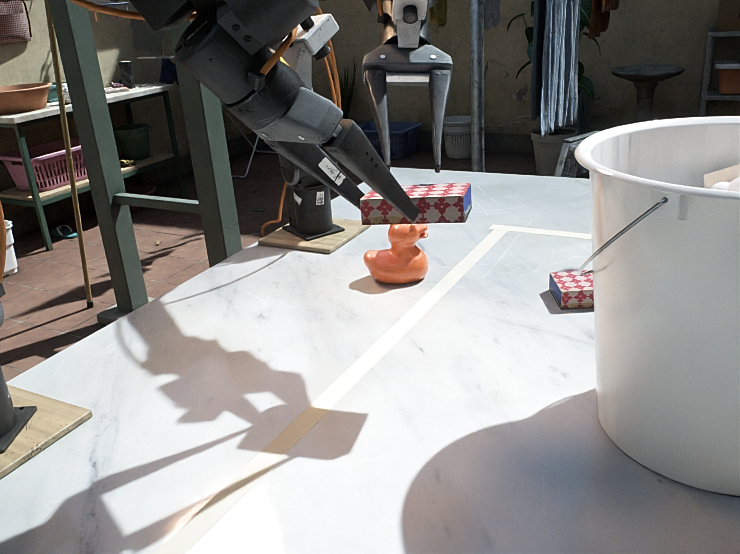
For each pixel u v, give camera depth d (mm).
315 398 736
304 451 652
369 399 727
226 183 2584
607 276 571
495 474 603
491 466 613
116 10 530
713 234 472
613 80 5011
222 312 955
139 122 5161
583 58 5055
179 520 576
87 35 2659
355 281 1024
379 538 542
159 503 597
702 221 473
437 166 702
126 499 605
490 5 4958
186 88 2427
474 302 929
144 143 4766
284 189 1259
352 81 5949
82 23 2633
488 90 5487
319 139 549
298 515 572
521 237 1150
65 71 2693
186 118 2478
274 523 565
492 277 1003
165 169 5452
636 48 4859
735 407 519
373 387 748
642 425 581
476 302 929
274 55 518
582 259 1043
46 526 579
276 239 1199
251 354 836
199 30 513
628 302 551
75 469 649
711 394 524
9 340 2996
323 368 794
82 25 2634
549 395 711
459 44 5463
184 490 611
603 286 584
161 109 5336
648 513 546
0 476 641
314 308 946
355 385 755
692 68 4736
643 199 503
